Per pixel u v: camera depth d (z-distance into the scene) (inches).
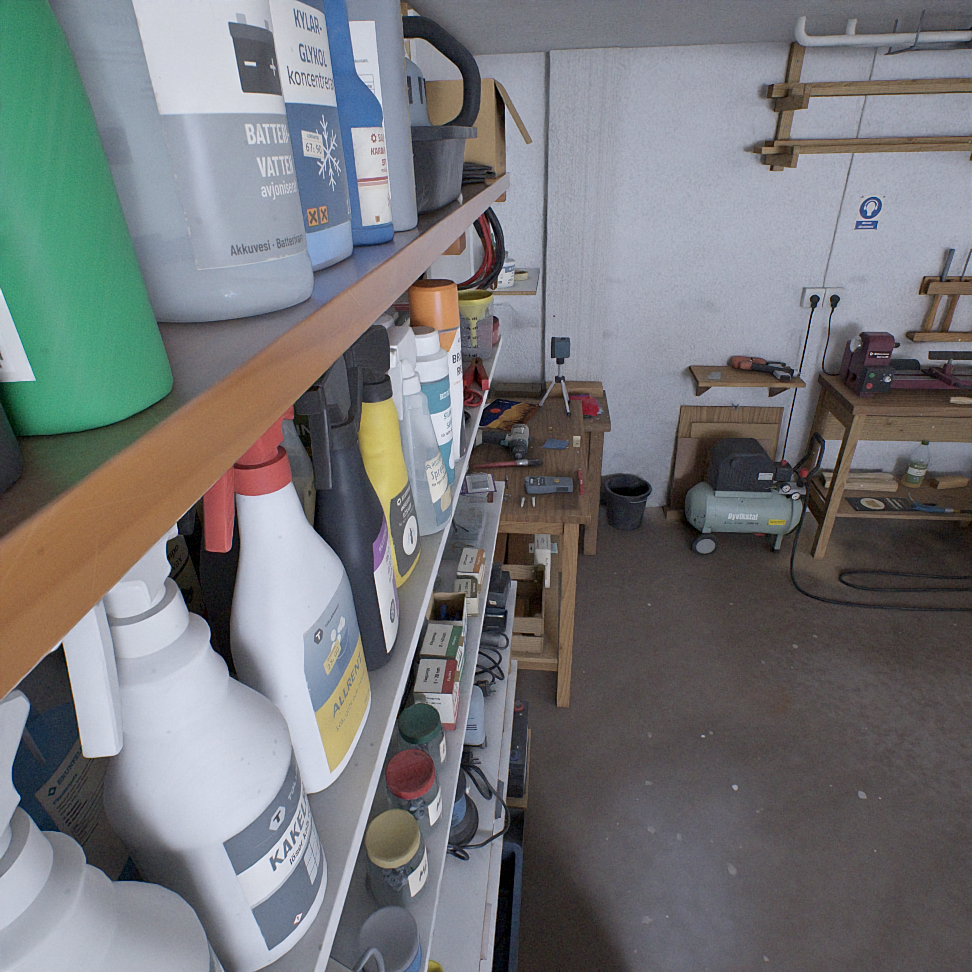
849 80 93.12
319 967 13.27
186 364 8.16
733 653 95.75
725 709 86.53
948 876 66.06
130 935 8.43
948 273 104.72
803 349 113.81
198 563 23.41
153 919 8.95
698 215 104.74
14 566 4.66
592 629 101.44
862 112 94.65
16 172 5.17
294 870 12.76
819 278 107.48
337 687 16.23
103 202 5.92
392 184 18.57
